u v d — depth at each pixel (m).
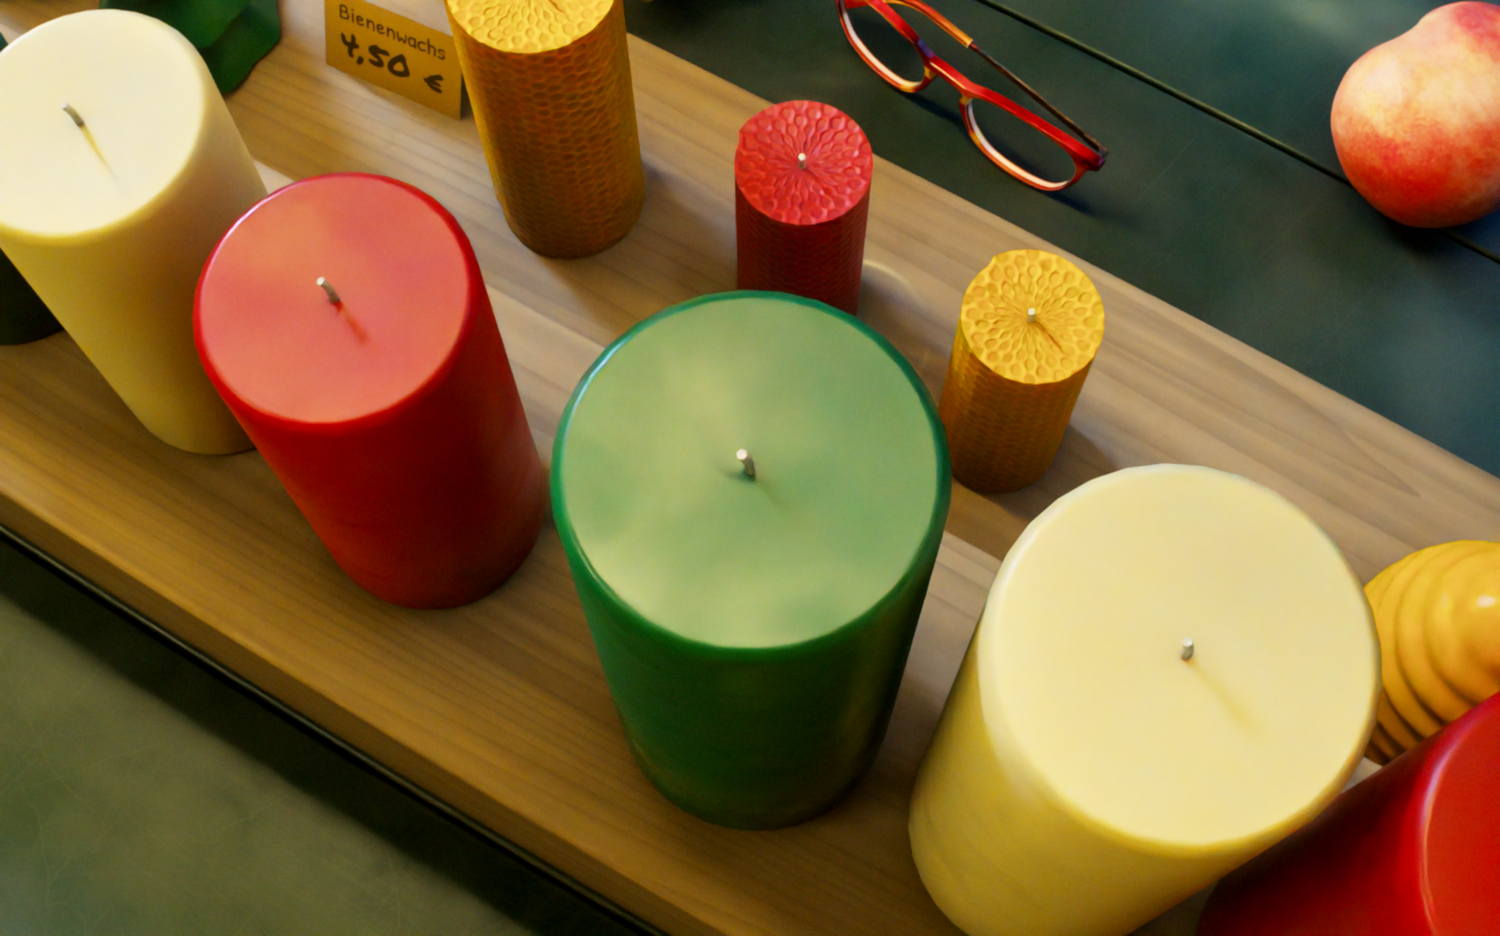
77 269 0.466
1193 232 0.754
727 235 0.698
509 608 0.576
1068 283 0.581
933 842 0.496
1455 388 0.731
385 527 0.500
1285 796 0.356
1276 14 0.790
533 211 0.663
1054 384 0.572
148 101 0.468
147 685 0.690
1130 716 0.363
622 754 0.561
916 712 0.565
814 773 0.485
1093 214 0.757
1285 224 0.755
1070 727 0.361
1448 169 0.692
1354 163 0.719
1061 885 0.412
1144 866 0.366
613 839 0.552
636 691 0.428
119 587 0.649
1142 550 0.374
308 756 0.681
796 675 0.378
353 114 0.716
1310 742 0.360
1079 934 0.474
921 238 0.697
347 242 0.454
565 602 0.577
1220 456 0.667
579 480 0.378
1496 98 0.685
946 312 0.687
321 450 0.445
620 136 0.635
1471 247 0.754
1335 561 0.372
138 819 0.673
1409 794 0.363
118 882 0.665
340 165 0.708
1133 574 0.372
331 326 0.446
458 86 0.702
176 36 0.474
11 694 0.689
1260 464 0.666
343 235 0.454
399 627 0.574
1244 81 0.778
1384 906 0.366
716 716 0.412
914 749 0.561
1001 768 0.374
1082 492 0.378
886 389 0.385
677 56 0.782
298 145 0.712
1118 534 0.375
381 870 0.667
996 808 0.398
